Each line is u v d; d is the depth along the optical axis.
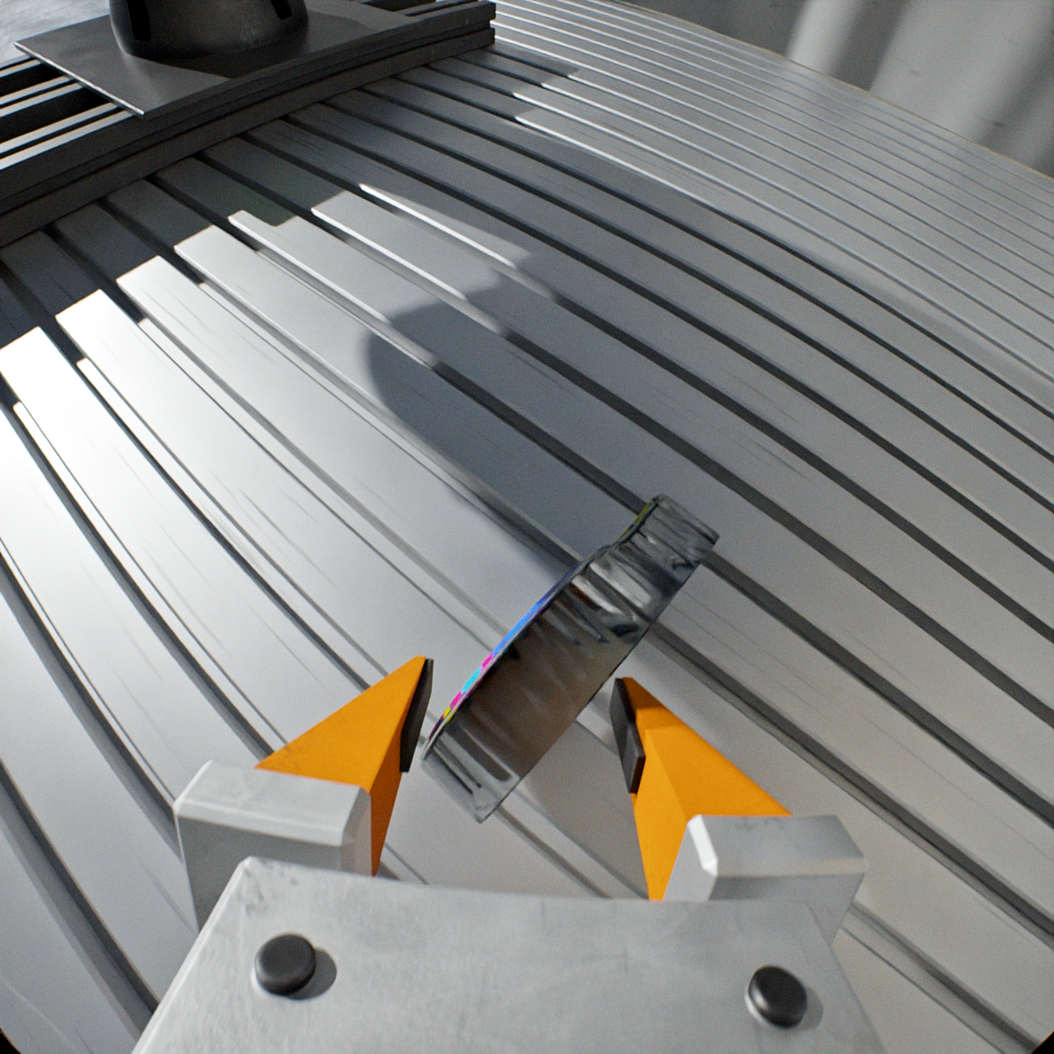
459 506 0.218
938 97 0.495
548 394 0.250
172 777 0.159
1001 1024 0.142
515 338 0.275
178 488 0.226
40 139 0.287
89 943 0.137
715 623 0.201
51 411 0.228
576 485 0.227
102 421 0.227
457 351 0.260
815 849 0.071
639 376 0.260
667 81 0.475
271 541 0.204
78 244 0.293
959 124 0.496
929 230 0.374
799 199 0.376
